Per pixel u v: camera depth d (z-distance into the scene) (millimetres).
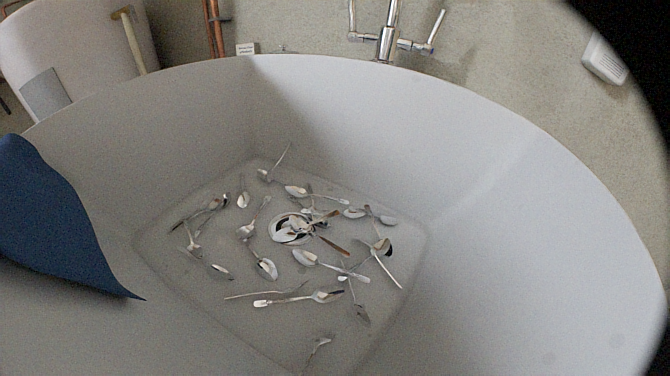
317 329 267
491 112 142
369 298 292
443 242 285
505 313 89
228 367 153
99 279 108
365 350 243
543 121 125
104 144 221
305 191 425
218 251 349
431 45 138
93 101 163
